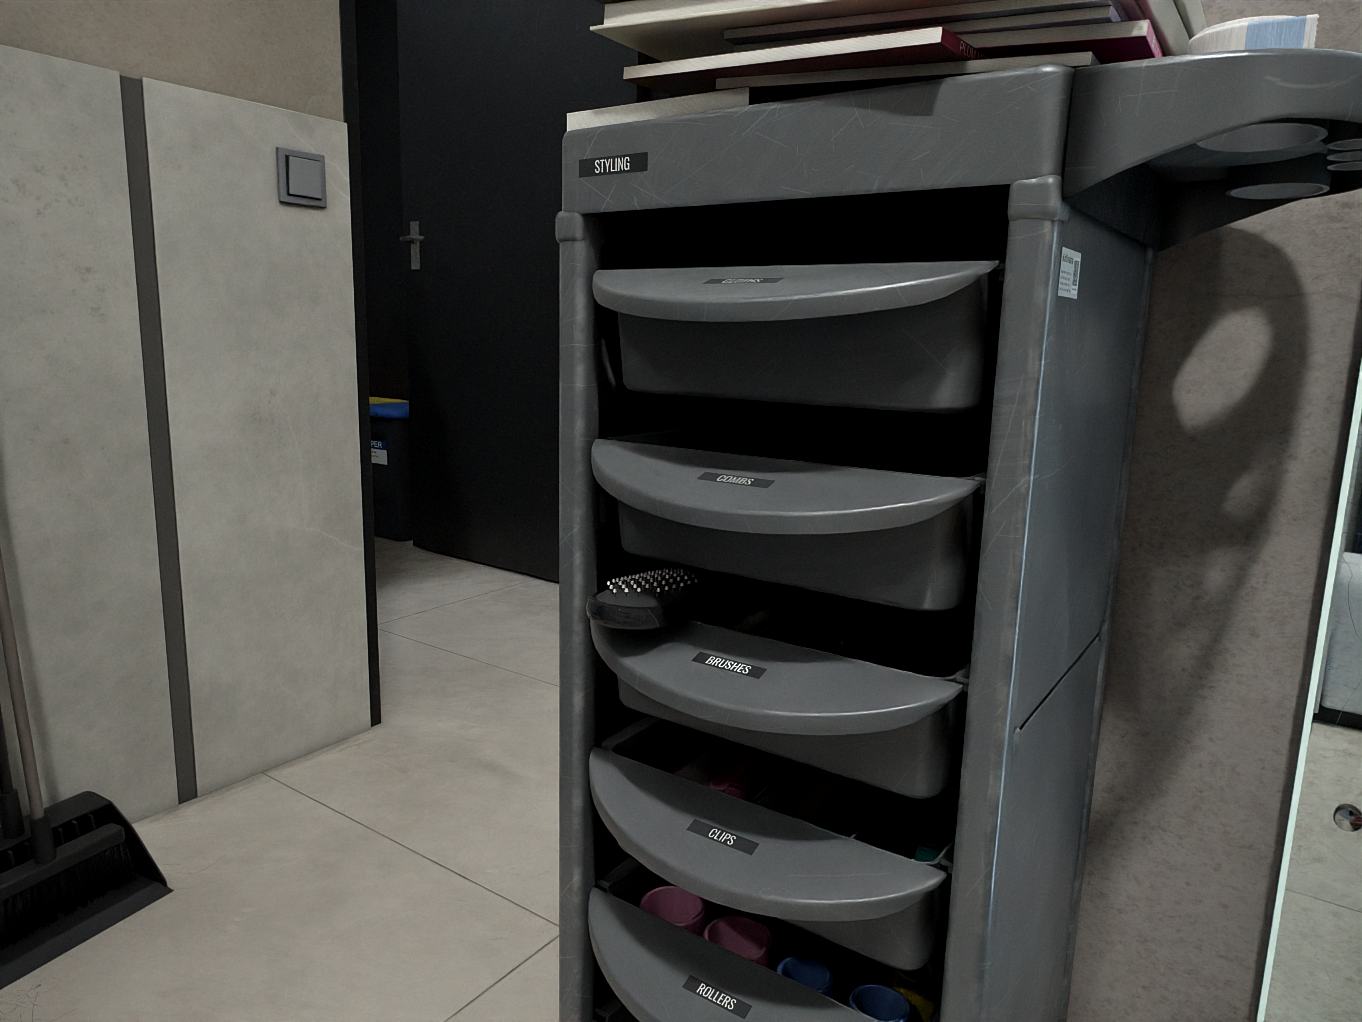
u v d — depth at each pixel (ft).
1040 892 2.258
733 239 2.782
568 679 2.345
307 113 4.894
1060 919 2.550
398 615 7.965
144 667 4.526
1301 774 2.347
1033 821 2.082
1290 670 2.418
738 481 1.883
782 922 2.458
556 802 4.880
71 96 3.969
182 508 4.581
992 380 1.832
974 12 1.607
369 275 12.072
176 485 4.543
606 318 2.321
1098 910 2.792
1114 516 2.450
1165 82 1.433
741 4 1.784
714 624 2.307
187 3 4.336
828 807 2.580
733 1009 2.076
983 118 1.579
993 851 1.765
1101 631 2.484
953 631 2.741
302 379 5.028
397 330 11.899
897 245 2.784
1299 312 2.303
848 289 1.634
